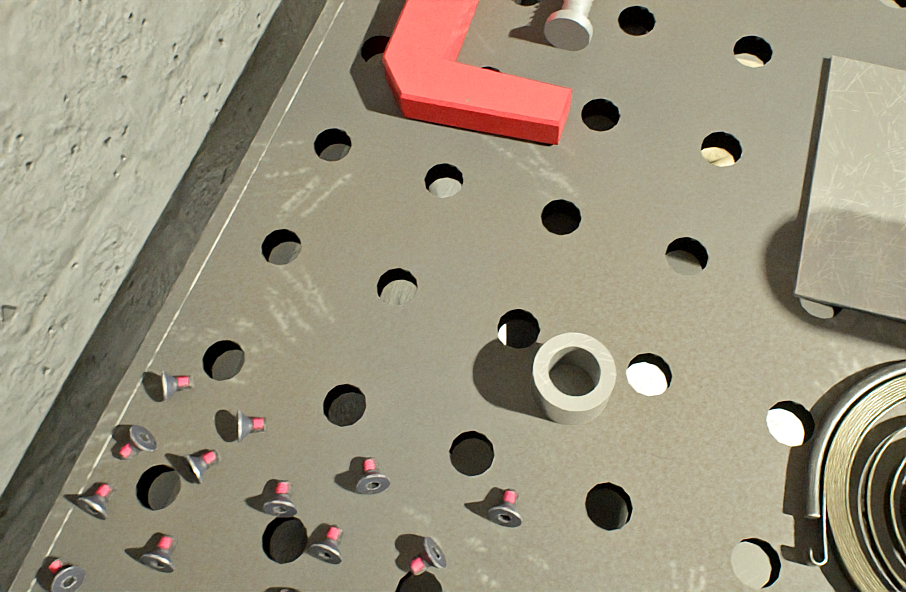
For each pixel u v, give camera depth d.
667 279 0.325
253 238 0.342
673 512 0.292
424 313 0.325
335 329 0.325
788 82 0.355
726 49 0.363
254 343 0.324
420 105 0.347
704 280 0.324
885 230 0.324
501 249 0.334
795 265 0.324
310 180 0.350
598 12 0.374
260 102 0.448
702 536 0.289
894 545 0.282
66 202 0.326
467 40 0.373
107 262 0.364
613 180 0.342
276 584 0.291
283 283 0.333
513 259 0.332
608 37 0.369
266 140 0.359
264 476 0.305
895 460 0.295
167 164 0.383
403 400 0.312
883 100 0.346
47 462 0.370
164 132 0.373
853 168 0.335
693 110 0.352
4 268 0.306
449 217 0.340
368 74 0.369
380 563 0.291
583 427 0.305
